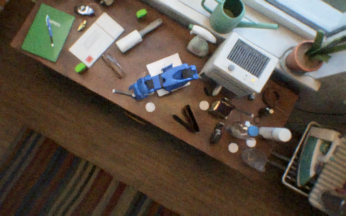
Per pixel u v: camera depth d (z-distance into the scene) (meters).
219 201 2.038
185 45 1.216
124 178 1.987
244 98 1.223
